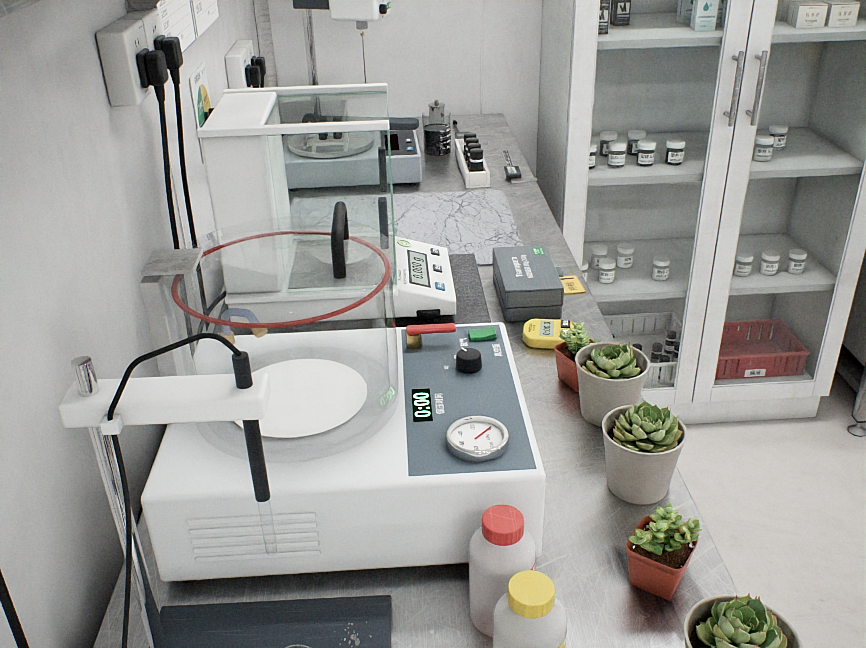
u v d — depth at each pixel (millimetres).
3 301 704
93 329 906
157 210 1175
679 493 929
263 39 2187
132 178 1069
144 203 1115
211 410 580
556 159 2103
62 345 821
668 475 898
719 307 2211
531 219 1638
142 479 1046
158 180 1188
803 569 1944
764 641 654
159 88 1023
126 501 603
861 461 2280
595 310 1306
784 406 2435
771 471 2253
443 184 1825
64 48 865
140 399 579
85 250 894
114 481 622
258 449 615
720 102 1940
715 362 2296
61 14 862
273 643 750
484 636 766
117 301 988
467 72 2269
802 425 2428
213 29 1617
